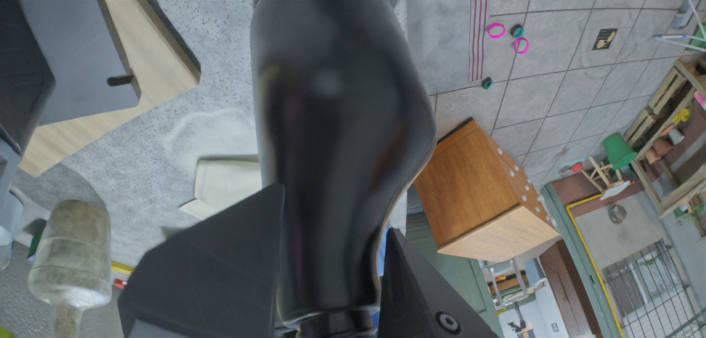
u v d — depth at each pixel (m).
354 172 0.106
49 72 0.135
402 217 0.477
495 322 2.158
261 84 0.125
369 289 0.098
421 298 0.081
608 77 1.576
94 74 0.152
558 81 1.545
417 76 0.118
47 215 0.281
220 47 0.188
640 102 1.881
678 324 1.847
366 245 0.105
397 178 0.115
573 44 1.316
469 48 1.266
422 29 1.149
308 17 0.122
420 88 0.115
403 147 0.111
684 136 1.882
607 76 1.569
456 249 1.656
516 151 2.113
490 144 1.601
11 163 0.109
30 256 0.285
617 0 1.087
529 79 1.499
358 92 0.107
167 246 0.053
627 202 2.494
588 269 2.281
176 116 0.226
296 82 0.112
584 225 2.474
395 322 0.087
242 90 0.223
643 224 2.354
